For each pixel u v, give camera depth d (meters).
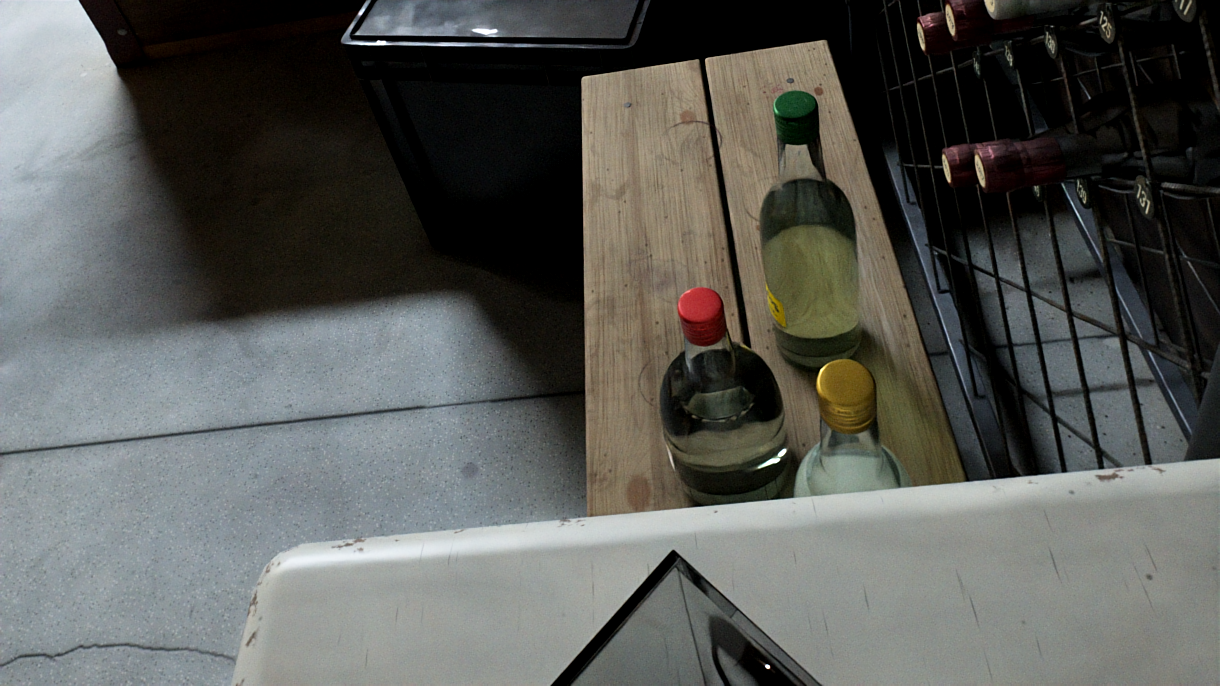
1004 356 1.258
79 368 1.557
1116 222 1.271
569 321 1.435
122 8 2.102
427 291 1.531
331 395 1.422
